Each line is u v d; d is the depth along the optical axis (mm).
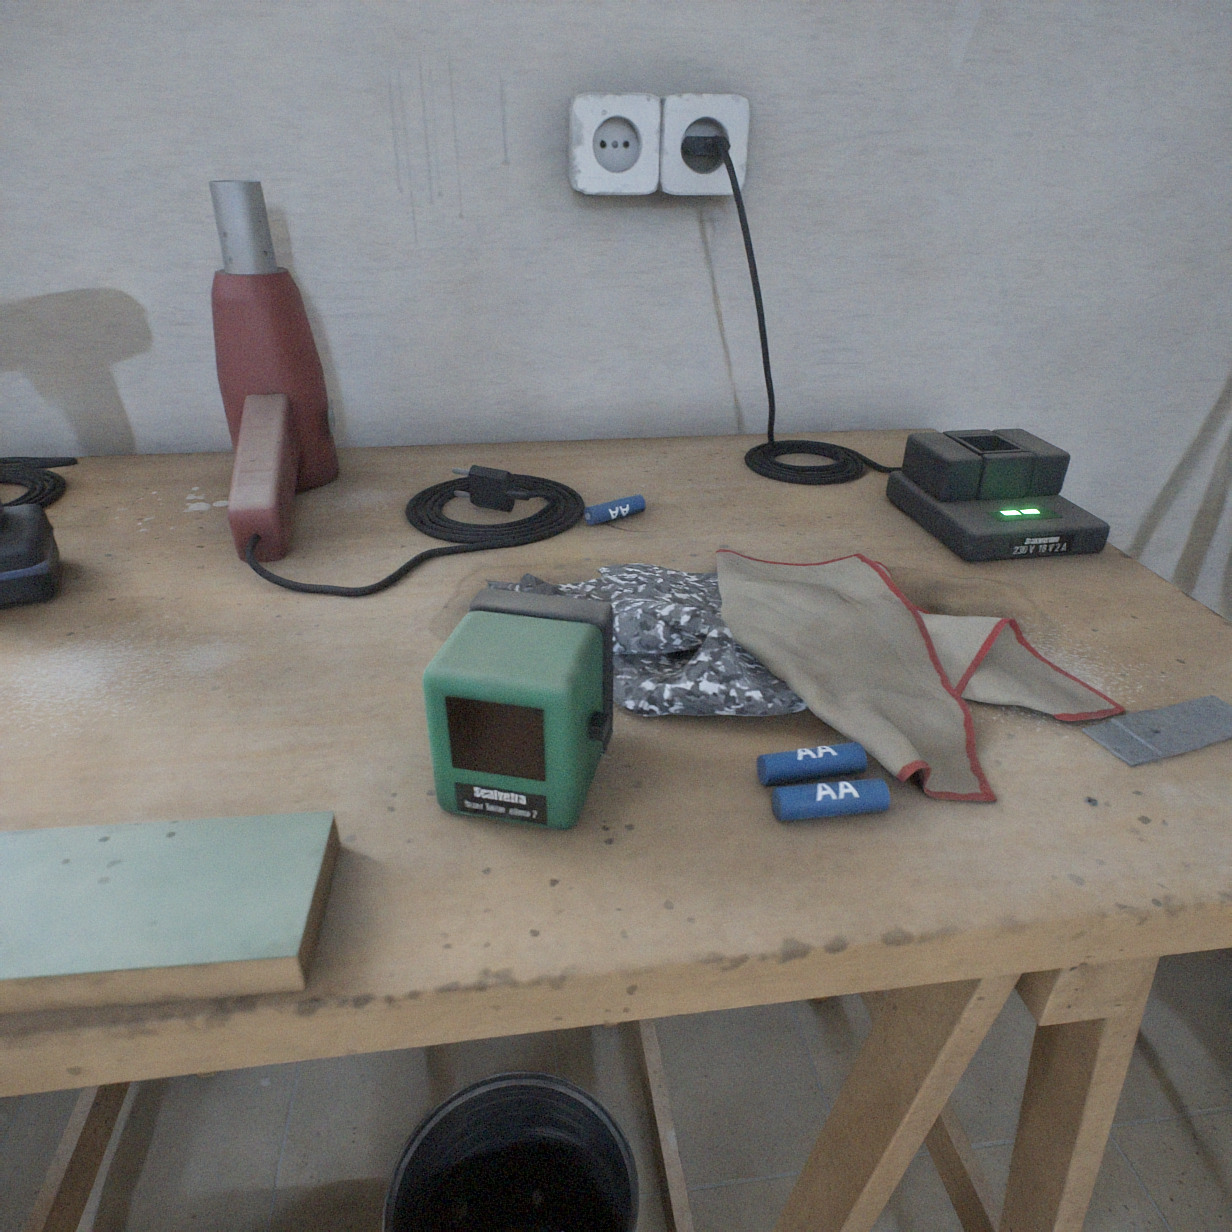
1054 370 865
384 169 694
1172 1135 1036
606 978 301
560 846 352
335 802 373
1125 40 724
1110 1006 392
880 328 818
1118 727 424
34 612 516
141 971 278
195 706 434
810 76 704
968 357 845
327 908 323
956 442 641
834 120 723
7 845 324
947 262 796
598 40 671
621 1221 804
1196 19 723
